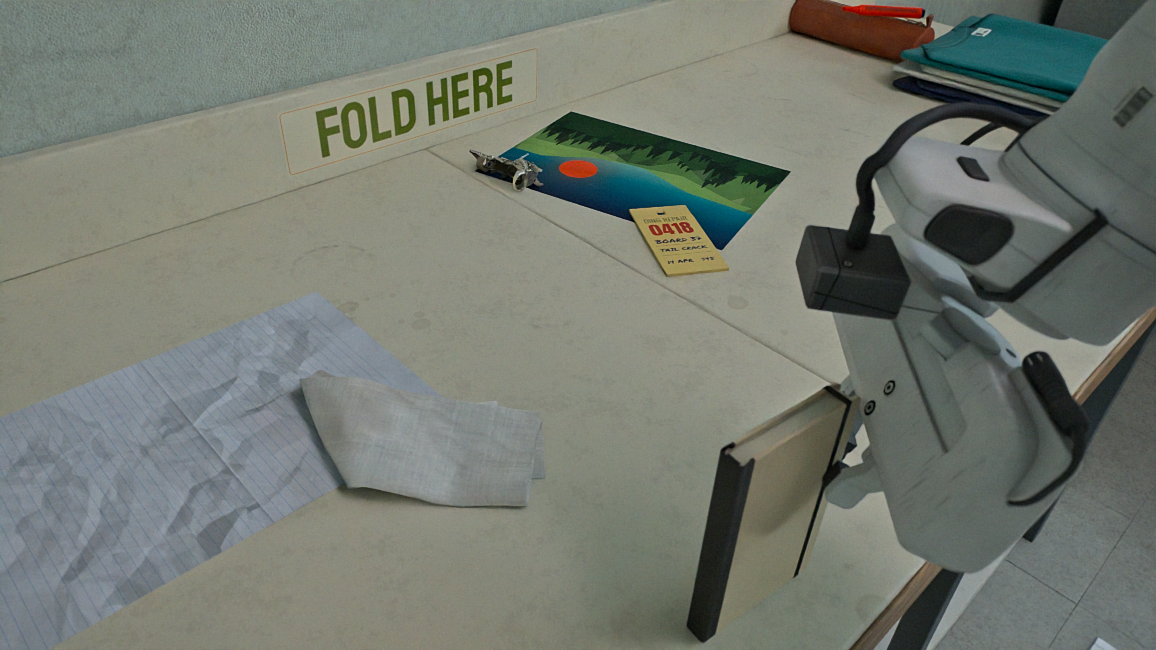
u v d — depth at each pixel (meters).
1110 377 1.453
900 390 0.408
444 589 0.491
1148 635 1.538
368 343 0.673
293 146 0.845
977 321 0.415
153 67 0.738
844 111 1.122
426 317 0.705
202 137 0.776
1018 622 1.545
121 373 0.629
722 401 0.637
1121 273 0.334
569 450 0.587
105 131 0.735
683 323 0.716
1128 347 0.763
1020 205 0.338
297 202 0.851
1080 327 0.349
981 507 0.339
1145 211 0.322
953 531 0.345
